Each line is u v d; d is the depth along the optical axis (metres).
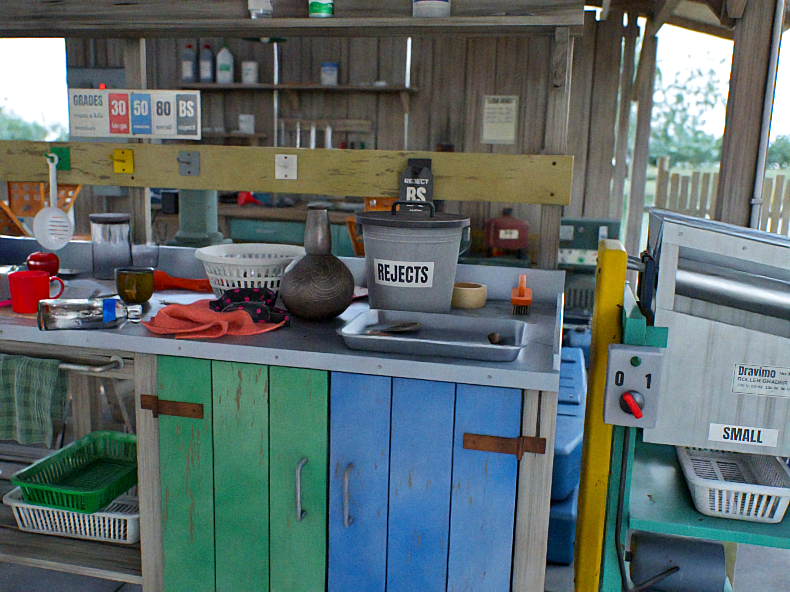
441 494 1.412
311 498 1.476
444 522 1.421
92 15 2.065
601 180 4.558
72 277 2.101
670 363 1.444
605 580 1.460
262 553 1.523
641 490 1.533
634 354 1.321
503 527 1.396
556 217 1.896
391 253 1.652
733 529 1.382
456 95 4.660
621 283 1.468
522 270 1.924
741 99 1.775
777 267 1.371
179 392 1.500
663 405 1.461
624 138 4.487
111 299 1.520
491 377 1.337
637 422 1.341
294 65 4.856
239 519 1.521
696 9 4.289
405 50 4.681
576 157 4.567
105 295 1.829
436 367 1.357
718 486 1.386
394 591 1.471
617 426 1.401
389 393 1.400
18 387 1.525
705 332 1.419
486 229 4.254
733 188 1.814
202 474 1.522
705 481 1.393
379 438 1.420
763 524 1.404
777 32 1.720
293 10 1.938
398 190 1.954
